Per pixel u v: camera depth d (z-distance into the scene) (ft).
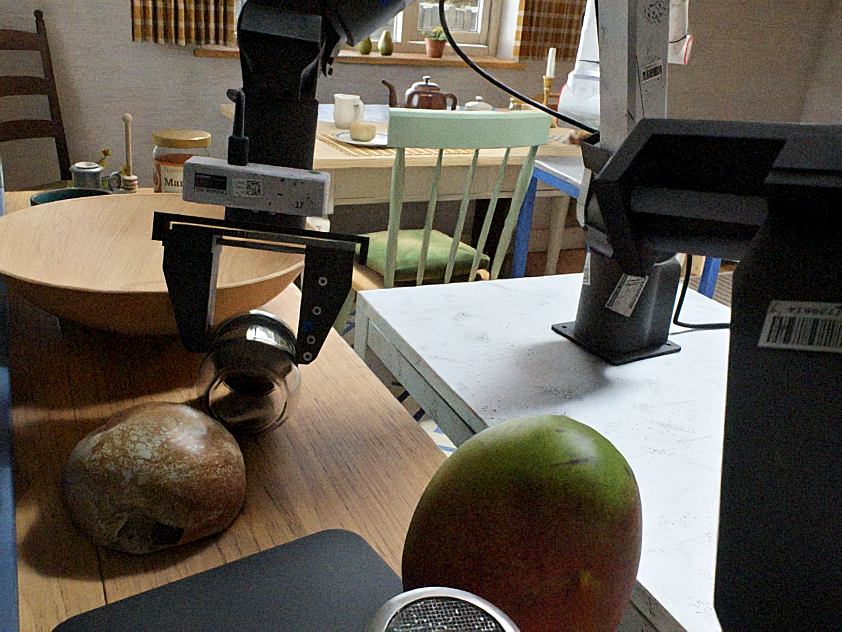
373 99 10.959
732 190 0.517
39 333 2.224
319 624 1.290
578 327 2.474
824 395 0.343
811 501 0.312
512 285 2.931
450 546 1.080
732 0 12.994
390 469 1.740
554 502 1.009
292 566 1.412
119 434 1.428
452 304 2.706
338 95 8.000
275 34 1.690
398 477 1.714
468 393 2.117
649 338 2.467
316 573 1.400
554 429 1.077
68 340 2.197
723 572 0.307
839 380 0.345
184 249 1.820
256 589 1.352
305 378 2.102
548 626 1.037
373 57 10.657
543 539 1.010
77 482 1.401
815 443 0.329
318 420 1.908
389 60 10.766
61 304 1.969
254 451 1.762
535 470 1.035
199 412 1.550
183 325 1.831
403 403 7.970
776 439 0.337
